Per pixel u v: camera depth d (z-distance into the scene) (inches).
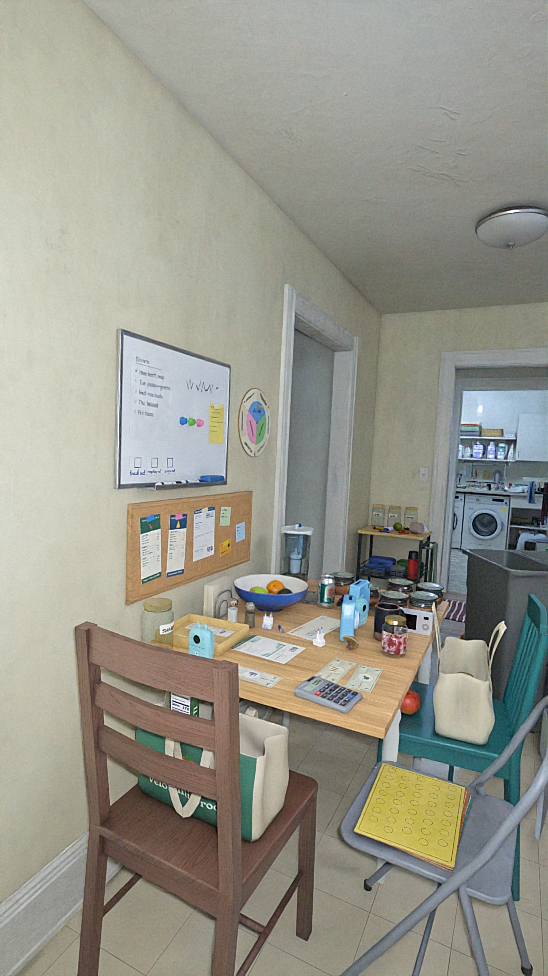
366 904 60.23
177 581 70.52
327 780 82.86
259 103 63.06
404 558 156.85
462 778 84.93
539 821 38.88
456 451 197.33
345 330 124.79
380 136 68.51
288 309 94.81
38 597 50.40
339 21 50.44
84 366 53.32
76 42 49.13
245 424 84.71
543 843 71.14
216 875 42.09
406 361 153.18
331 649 61.72
